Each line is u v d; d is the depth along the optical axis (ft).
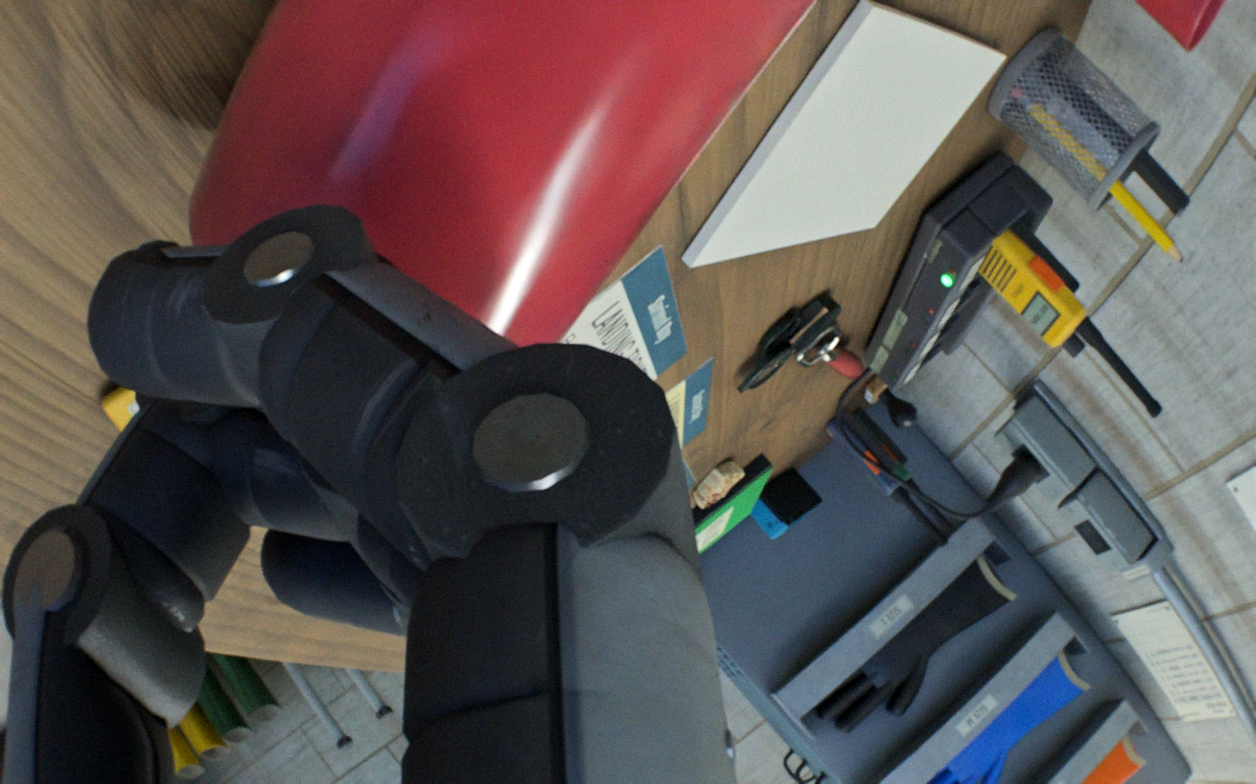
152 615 0.282
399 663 2.042
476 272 0.447
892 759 3.931
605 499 0.168
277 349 0.223
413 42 0.372
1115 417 2.830
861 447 3.557
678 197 1.140
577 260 0.475
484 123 0.392
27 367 0.570
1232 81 1.425
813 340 2.068
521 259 0.451
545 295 0.483
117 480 0.290
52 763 0.207
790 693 3.880
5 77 0.370
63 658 0.238
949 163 1.885
